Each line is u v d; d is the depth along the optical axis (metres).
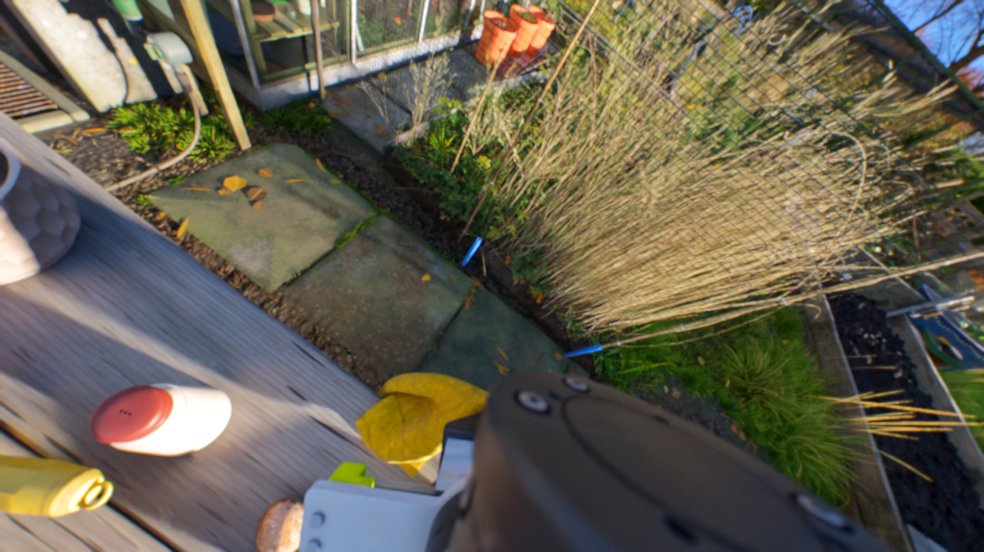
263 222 1.211
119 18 1.060
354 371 1.083
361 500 0.122
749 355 2.065
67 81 1.176
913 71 6.991
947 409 2.217
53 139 1.062
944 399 2.258
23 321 0.283
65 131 1.087
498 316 1.436
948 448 1.994
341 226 1.339
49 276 0.306
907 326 2.699
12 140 0.348
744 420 1.692
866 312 2.634
